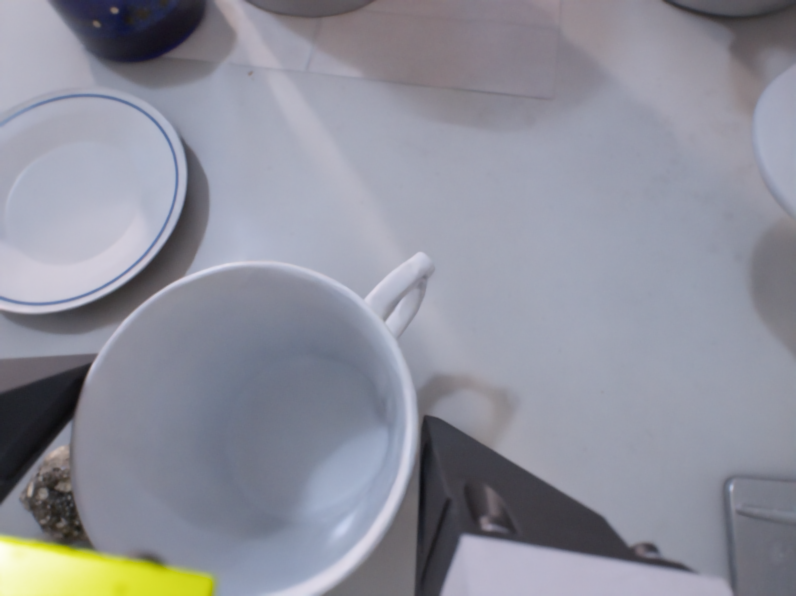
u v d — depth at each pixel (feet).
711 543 0.620
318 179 0.780
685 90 0.811
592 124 0.797
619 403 0.671
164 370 0.475
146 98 0.833
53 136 0.787
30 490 0.589
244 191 0.778
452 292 0.722
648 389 0.676
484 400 0.677
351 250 0.745
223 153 0.798
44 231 0.749
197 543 0.444
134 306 0.728
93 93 0.785
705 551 0.617
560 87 0.818
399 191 0.771
